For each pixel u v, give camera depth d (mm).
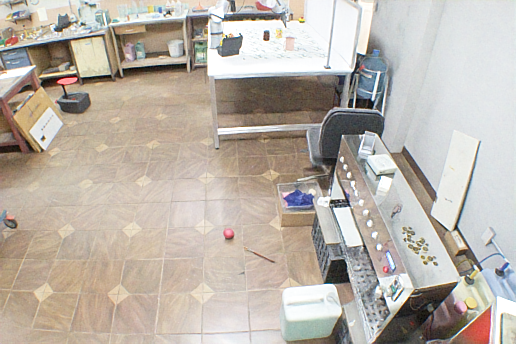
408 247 1217
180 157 3147
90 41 4131
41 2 4177
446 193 2353
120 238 2385
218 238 2401
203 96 4122
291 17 4347
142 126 3593
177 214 2581
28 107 3165
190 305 1983
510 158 1735
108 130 3547
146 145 3307
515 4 1503
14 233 2381
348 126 2062
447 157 2351
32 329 1779
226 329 1863
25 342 1704
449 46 2234
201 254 2290
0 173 2982
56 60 4624
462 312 1473
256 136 3413
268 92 4198
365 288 1727
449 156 2327
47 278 2080
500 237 1838
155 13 4450
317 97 4105
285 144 3304
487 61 1846
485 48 1843
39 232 2401
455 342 1168
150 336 1813
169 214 2584
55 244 2317
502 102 1761
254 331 1856
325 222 2115
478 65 1941
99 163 3087
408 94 2756
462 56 2099
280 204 2477
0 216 2259
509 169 1749
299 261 2242
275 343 1794
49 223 2479
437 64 2431
